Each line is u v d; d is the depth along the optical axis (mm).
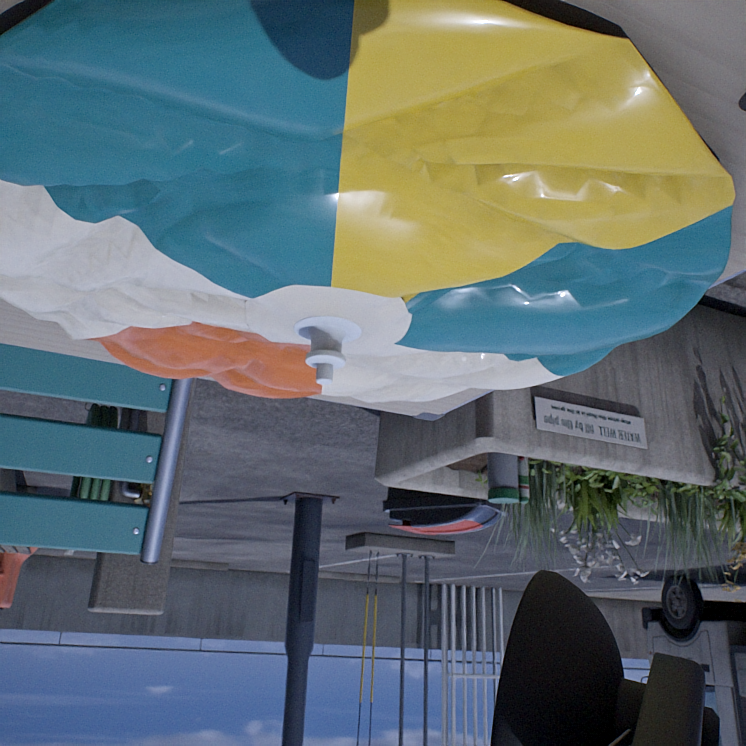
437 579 12342
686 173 241
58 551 10306
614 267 315
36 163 247
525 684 89
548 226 273
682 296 340
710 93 228
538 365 425
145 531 845
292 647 4600
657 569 8909
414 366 411
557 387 1502
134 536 837
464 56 193
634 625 15371
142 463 831
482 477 1897
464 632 13176
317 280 298
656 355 1672
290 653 4606
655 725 81
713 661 8662
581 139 223
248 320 341
